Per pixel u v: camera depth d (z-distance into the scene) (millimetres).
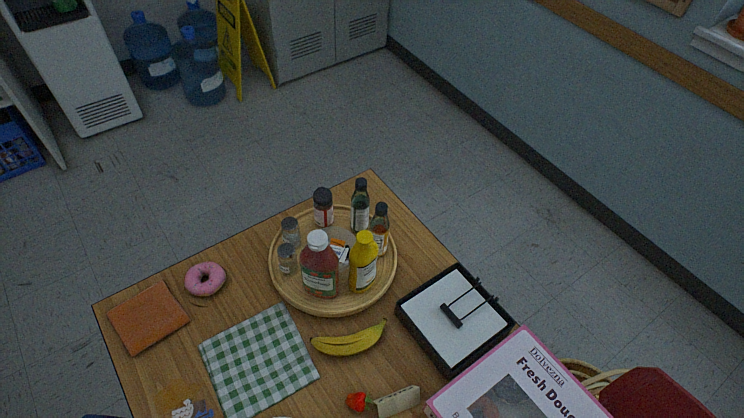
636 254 2043
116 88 2217
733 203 1622
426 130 2489
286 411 868
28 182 2120
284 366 917
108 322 960
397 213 1182
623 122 1832
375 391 900
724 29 1451
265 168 2252
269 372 908
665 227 1886
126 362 910
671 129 1687
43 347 1649
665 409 916
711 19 1431
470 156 2380
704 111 1566
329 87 2681
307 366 913
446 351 916
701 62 1508
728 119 1517
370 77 2763
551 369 877
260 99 2580
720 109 1523
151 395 874
